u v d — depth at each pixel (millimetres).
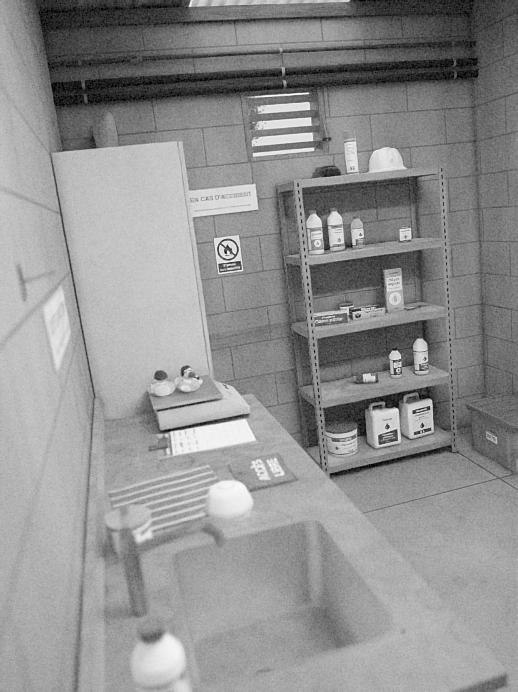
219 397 2050
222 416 2075
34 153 1521
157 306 2264
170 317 2285
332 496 1451
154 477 1685
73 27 2924
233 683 896
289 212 3404
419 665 889
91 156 2104
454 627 959
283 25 3201
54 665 694
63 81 2973
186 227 2237
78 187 2112
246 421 2045
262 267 3423
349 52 3322
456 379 3906
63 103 2945
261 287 3444
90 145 3063
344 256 3178
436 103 3513
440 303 3769
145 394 2315
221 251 3340
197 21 3069
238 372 3503
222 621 1335
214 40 3124
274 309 3489
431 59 3454
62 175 2091
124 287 2219
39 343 1047
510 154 3336
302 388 3579
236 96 3207
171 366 2321
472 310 3841
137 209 2179
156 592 1150
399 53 3398
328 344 3620
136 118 3096
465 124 3587
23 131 1346
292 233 3432
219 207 3291
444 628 960
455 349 3861
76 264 2159
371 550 1205
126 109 3075
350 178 3106
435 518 2894
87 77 2998
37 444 851
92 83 2954
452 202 3660
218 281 3371
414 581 1089
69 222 2126
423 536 2753
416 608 1016
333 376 3669
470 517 2863
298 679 891
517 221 3377
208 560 1306
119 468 1778
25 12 1973
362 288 3610
